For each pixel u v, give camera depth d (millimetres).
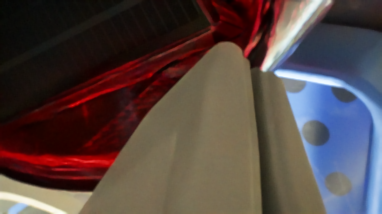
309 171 61
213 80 62
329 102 202
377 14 193
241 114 60
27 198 154
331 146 208
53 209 152
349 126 203
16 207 277
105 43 84
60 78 90
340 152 207
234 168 53
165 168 58
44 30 88
